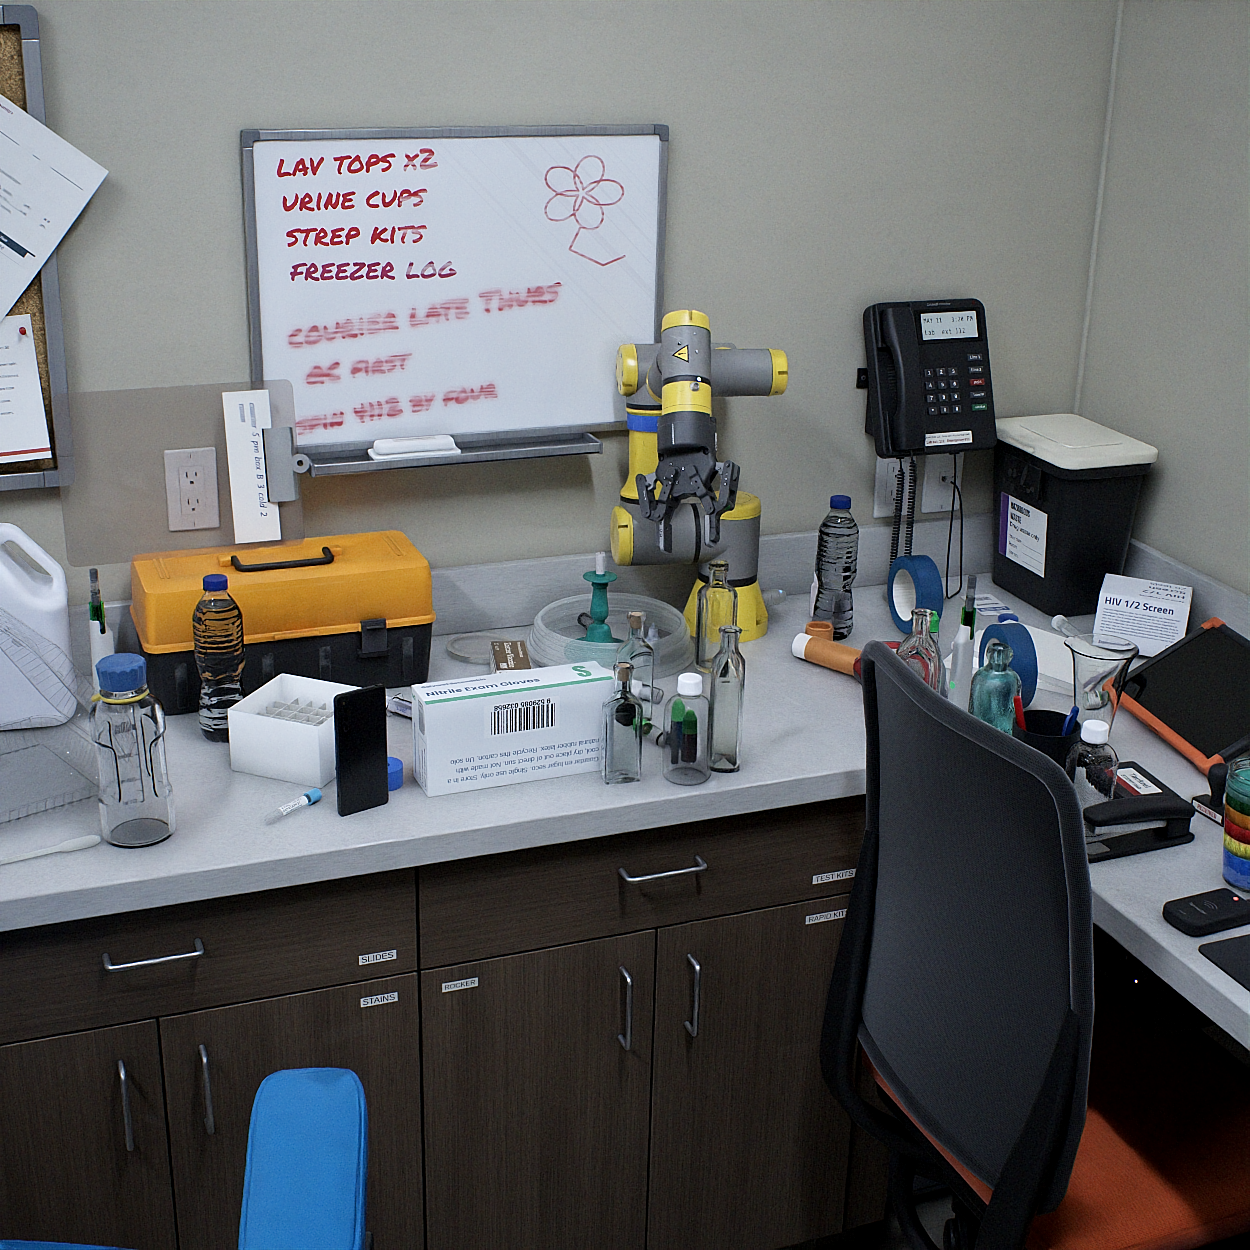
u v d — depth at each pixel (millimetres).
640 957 2271
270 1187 1461
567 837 2140
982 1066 1993
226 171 2337
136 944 2004
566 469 2665
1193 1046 2333
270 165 2340
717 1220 2476
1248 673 2367
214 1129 2124
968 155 2735
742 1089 2410
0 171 2214
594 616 2575
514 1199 2330
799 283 2702
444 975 2170
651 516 2262
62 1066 2021
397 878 2100
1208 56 2573
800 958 2369
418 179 2419
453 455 2509
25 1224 2073
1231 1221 2026
